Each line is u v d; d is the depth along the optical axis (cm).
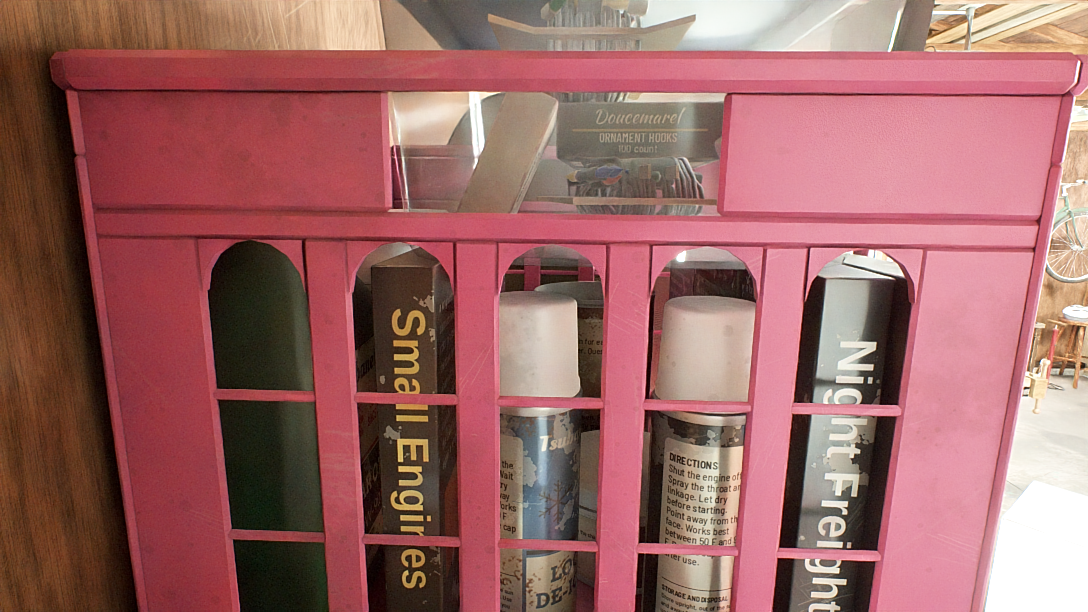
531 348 23.2
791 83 18.2
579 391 25.4
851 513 23.2
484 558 22.3
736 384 22.7
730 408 20.8
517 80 18.4
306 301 25.0
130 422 21.8
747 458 21.1
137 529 22.7
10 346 18.6
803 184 19.1
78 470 21.3
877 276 21.8
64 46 20.4
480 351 20.7
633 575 22.2
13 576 18.9
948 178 18.9
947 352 20.1
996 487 20.8
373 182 19.7
